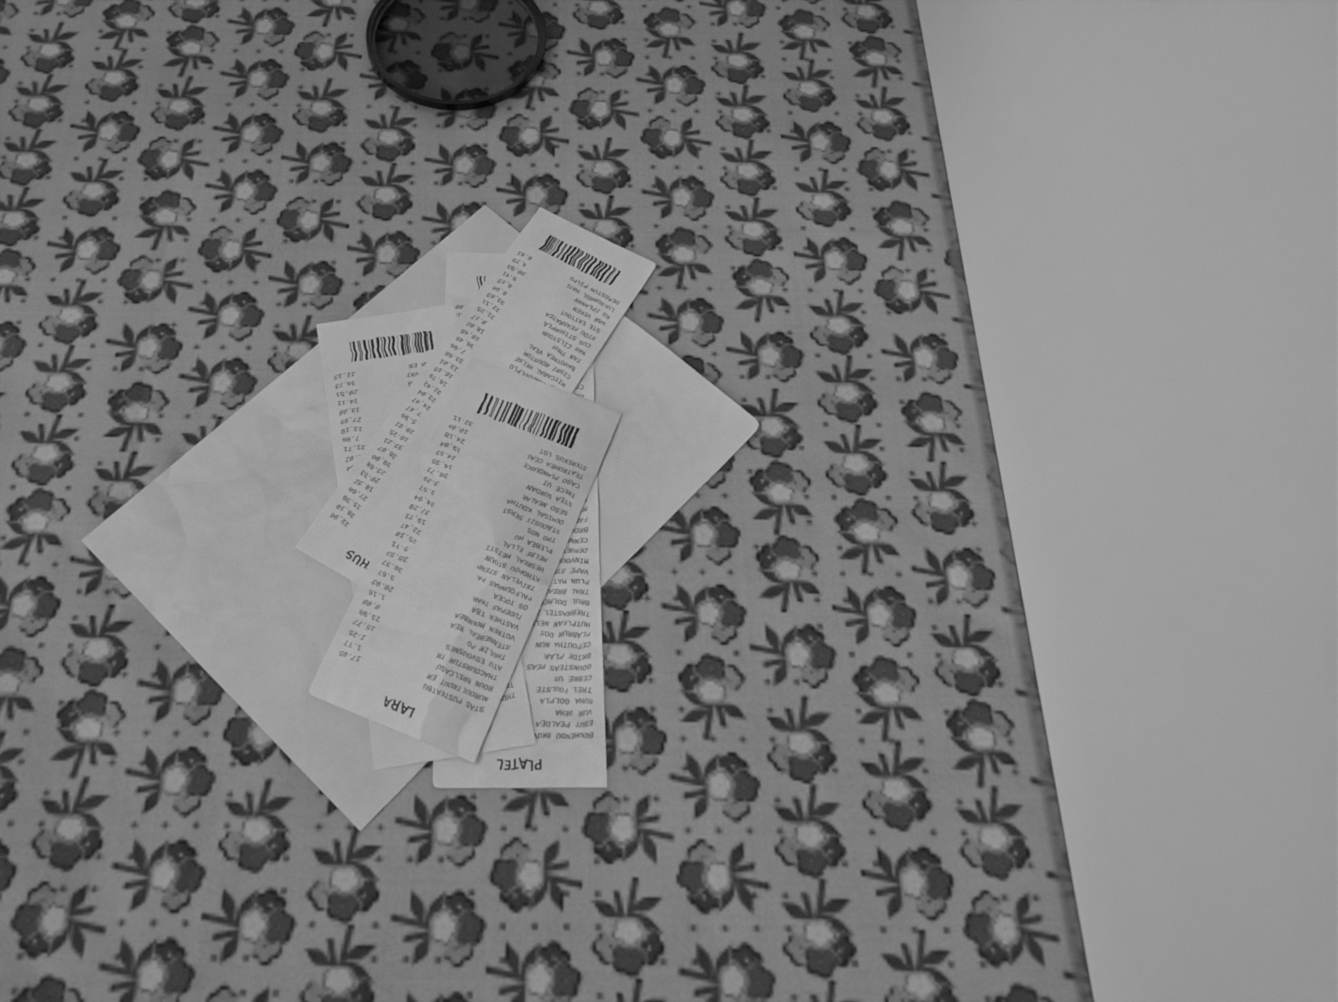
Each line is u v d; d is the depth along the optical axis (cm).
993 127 57.5
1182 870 41.0
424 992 46.8
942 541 54.8
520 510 55.0
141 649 52.3
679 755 50.7
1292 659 35.6
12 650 52.2
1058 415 50.5
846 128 64.6
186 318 59.2
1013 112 55.3
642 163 63.5
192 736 50.8
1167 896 41.9
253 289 59.9
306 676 51.8
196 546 54.2
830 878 48.7
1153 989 42.7
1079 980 47.3
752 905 48.3
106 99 64.8
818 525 55.1
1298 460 35.4
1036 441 52.5
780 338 59.2
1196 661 40.4
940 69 64.5
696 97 65.3
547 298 59.7
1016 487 54.4
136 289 59.8
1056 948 47.7
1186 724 40.9
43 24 66.9
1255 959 37.1
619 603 53.4
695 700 51.7
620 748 50.8
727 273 60.7
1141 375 44.1
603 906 48.2
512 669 51.9
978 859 49.1
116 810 49.5
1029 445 53.2
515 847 49.1
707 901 48.3
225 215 61.7
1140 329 44.2
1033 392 52.9
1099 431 47.1
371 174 62.9
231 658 52.1
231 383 57.7
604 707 51.5
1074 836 48.6
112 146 63.5
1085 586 48.0
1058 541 50.3
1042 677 51.6
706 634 52.9
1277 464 36.4
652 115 64.8
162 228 61.4
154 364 58.1
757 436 56.9
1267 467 36.8
